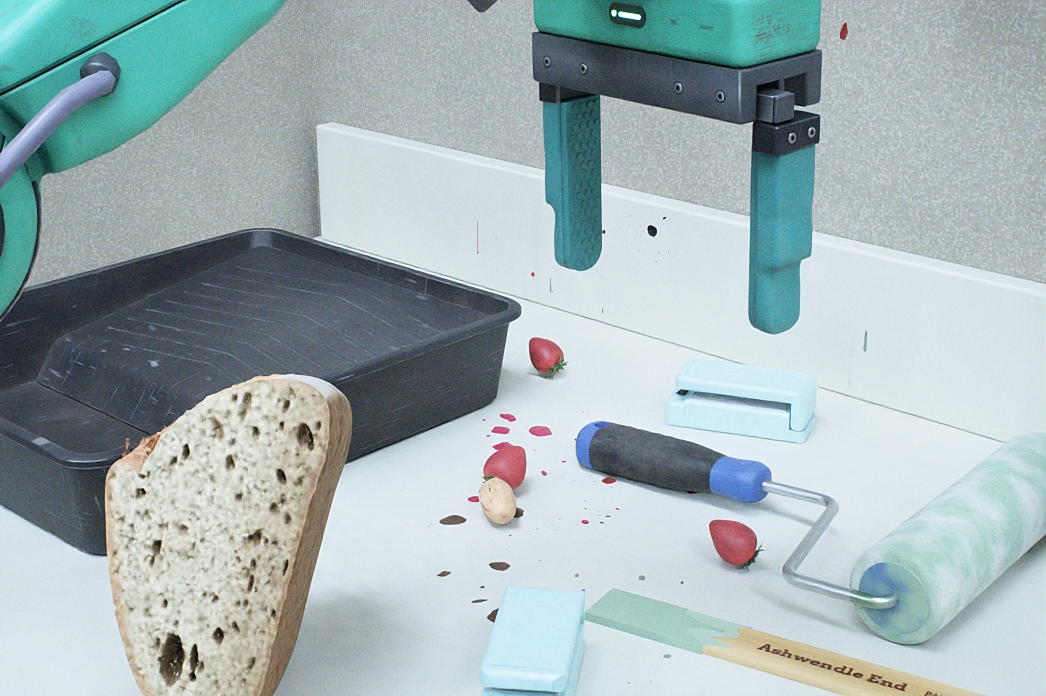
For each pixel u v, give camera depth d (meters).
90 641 0.824
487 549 0.910
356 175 1.396
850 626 0.829
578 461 1.002
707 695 0.773
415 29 1.330
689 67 0.617
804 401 1.027
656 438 0.976
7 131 0.445
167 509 0.718
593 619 0.834
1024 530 0.857
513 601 0.785
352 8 1.375
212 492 0.715
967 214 1.032
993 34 0.989
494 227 1.297
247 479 0.712
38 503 0.926
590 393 1.117
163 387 1.062
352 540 0.921
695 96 0.619
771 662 0.791
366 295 1.150
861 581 0.813
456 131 1.328
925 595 0.792
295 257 1.224
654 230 1.184
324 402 0.704
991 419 1.035
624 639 0.820
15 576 0.887
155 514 0.719
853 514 0.945
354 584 0.875
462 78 1.307
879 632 0.816
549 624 0.765
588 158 0.709
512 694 0.739
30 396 1.115
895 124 1.050
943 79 1.019
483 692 0.741
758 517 0.943
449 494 0.974
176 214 1.367
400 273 1.159
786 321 0.647
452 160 1.310
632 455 0.972
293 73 1.420
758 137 0.614
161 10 0.457
